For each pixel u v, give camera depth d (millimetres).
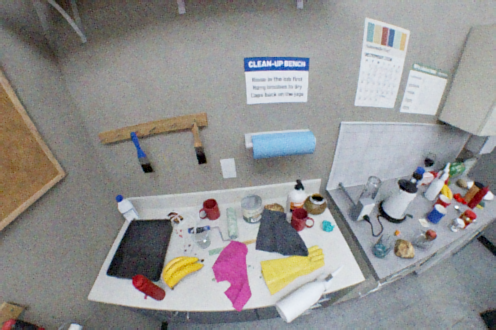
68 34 370
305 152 707
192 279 592
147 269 607
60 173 450
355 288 713
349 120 772
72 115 522
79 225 524
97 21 378
